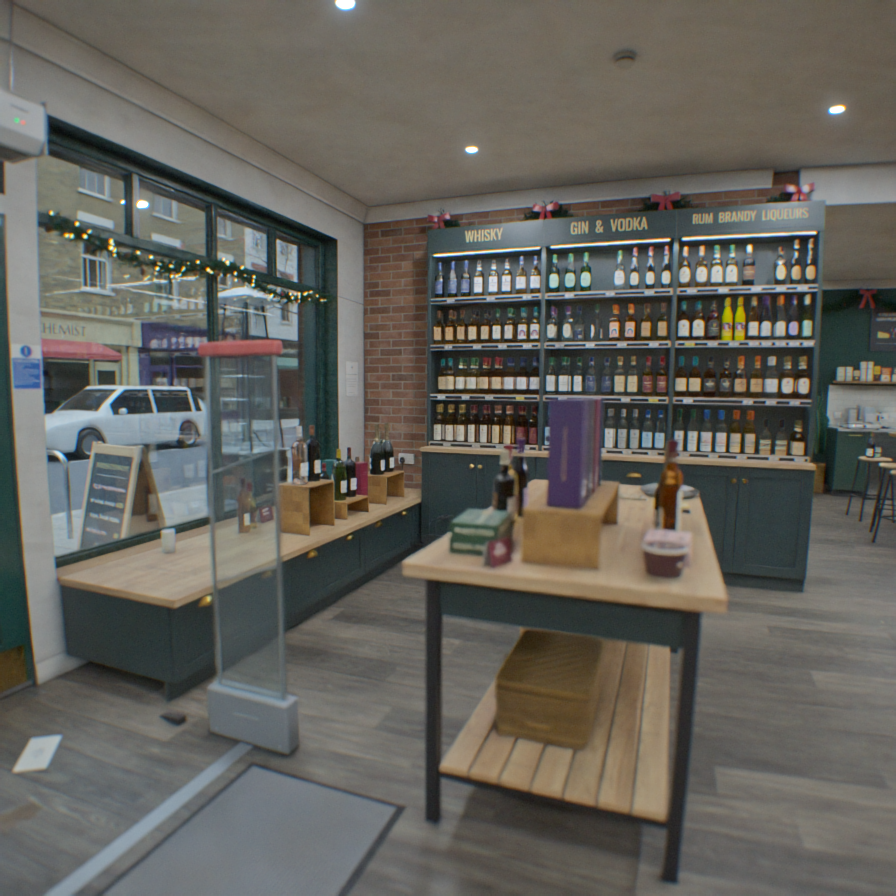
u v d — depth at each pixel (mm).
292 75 2918
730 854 1672
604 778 1730
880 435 7460
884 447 7456
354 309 5215
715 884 1563
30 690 2557
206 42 2601
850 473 7647
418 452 5319
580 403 1652
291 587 3276
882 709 2447
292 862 1640
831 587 4073
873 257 6518
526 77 2935
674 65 2772
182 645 2521
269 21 2456
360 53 2723
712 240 4136
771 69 2756
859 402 8033
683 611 1509
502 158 4020
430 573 1688
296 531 3601
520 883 1585
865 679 2722
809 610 3639
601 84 2984
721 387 4121
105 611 2609
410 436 5330
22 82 2404
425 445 5288
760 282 4192
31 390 2559
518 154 3945
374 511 4320
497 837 1763
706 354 4373
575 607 1610
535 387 4586
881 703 2497
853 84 2839
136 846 1680
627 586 1503
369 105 3254
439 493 4828
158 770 2047
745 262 3984
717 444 4176
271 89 3058
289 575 3248
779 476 3924
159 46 2617
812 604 3744
